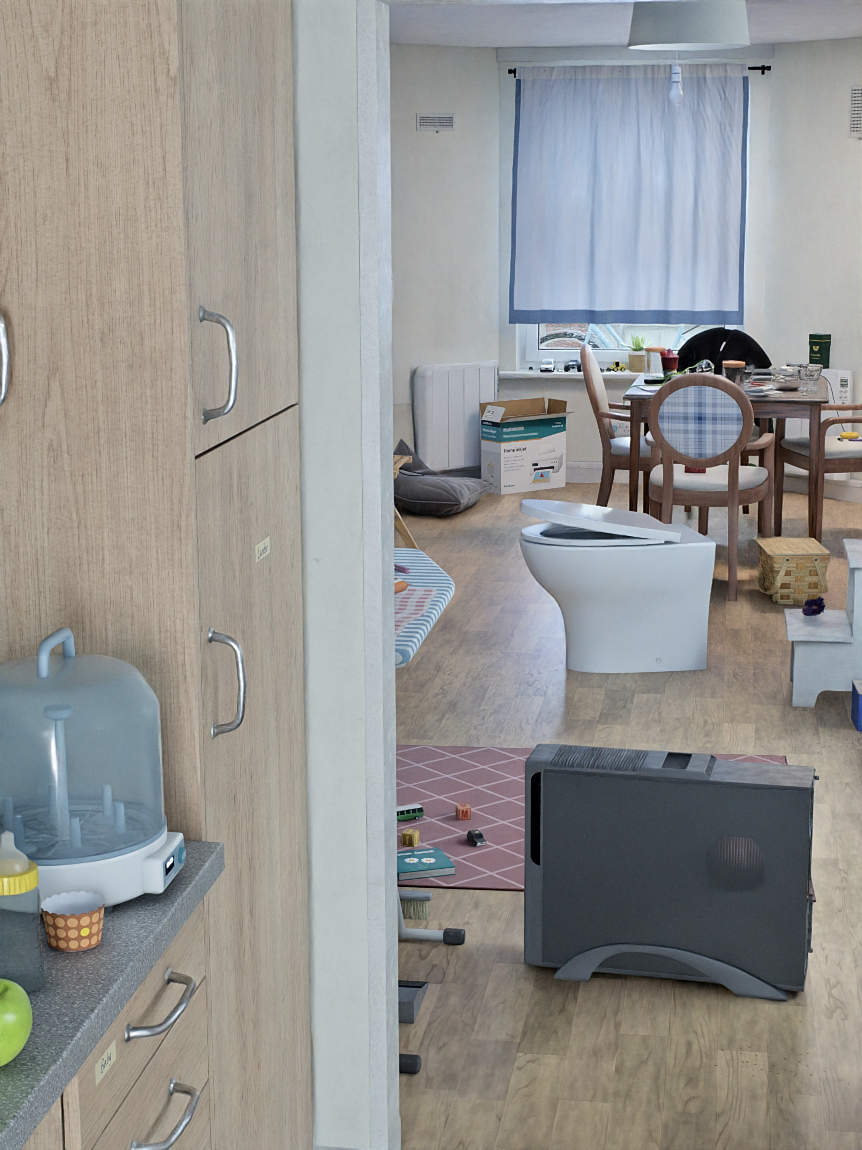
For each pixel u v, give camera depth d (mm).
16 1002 1846
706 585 6838
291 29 2878
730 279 10627
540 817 4252
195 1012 2483
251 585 2721
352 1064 3282
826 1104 3712
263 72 2715
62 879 2214
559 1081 3812
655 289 10731
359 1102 3294
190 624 2439
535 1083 3804
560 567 6742
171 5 2288
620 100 10540
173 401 2384
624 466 9033
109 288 2368
